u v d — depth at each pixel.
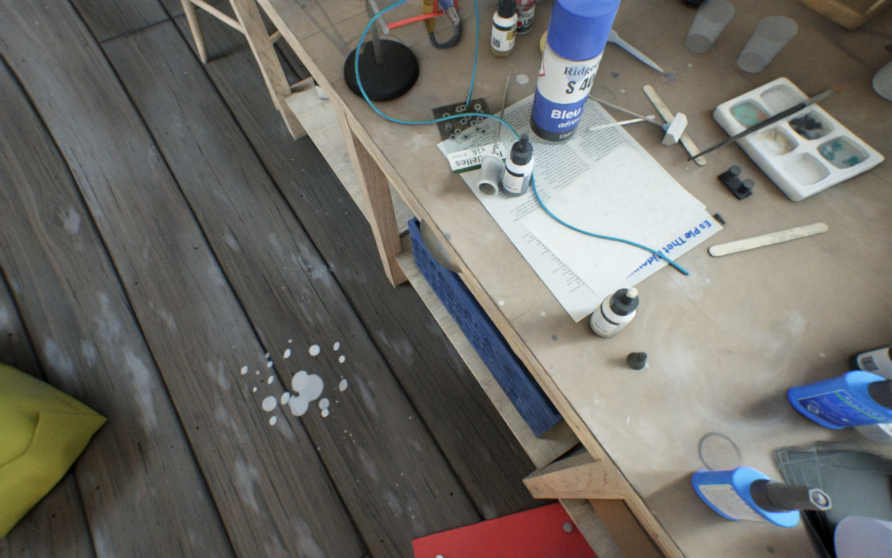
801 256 0.463
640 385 0.416
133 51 1.687
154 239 1.395
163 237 1.398
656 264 0.461
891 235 0.470
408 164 0.512
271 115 1.570
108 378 1.238
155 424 1.190
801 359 0.424
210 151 1.517
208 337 1.276
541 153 0.514
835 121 0.506
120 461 1.159
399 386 1.217
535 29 0.588
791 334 0.433
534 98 0.493
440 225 0.482
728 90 0.545
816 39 0.569
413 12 0.603
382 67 0.546
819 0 0.578
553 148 0.517
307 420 1.187
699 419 0.405
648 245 0.468
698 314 0.441
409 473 1.136
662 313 0.442
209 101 1.597
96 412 1.183
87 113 1.580
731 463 0.391
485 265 0.464
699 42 0.575
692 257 0.464
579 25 0.390
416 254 1.090
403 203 1.233
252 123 1.558
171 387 1.225
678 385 0.416
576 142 0.519
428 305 1.120
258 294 1.322
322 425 1.182
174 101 1.599
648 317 0.441
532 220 0.481
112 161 1.505
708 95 0.543
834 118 0.525
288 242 1.385
